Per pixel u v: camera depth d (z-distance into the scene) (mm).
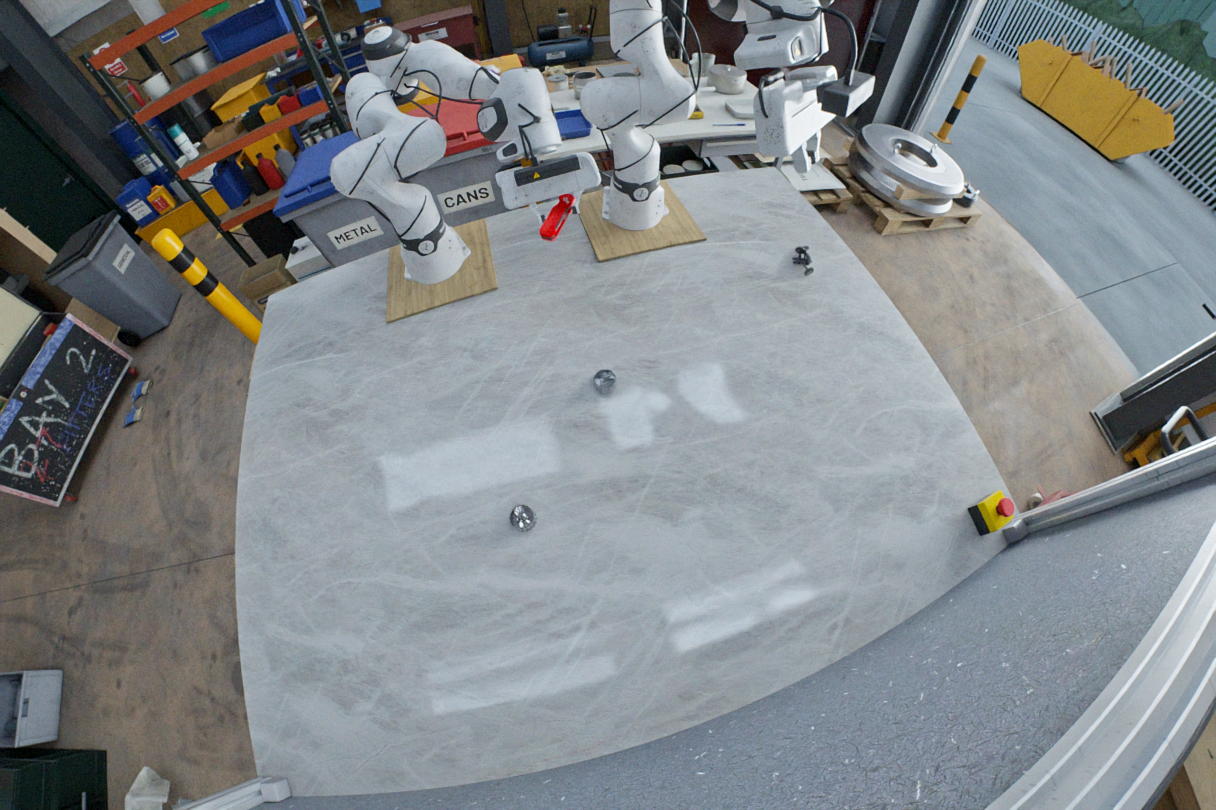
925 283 2226
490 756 520
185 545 1466
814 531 693
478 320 919
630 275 976
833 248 1037
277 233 1993
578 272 983
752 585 654
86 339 1534
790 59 313
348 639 598
